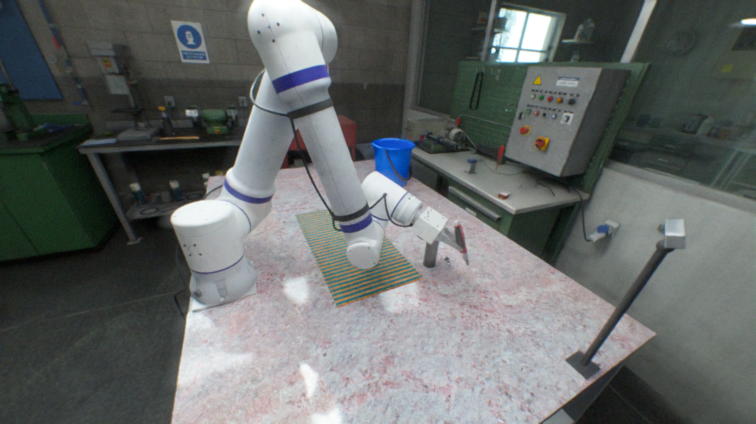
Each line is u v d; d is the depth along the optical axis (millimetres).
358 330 798
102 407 1248
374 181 855
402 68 3155
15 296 1779
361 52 2900
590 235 1476
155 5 2138
